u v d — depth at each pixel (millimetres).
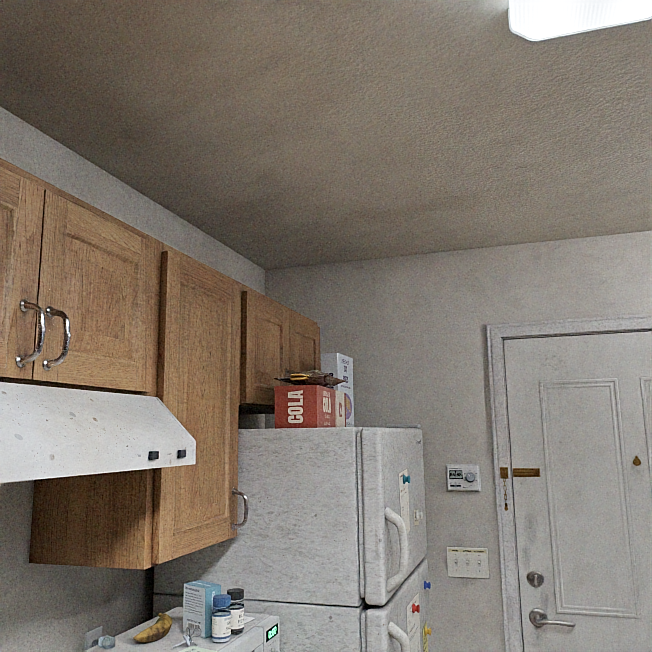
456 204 2157
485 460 2523
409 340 2698
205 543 1595
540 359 2524
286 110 1517
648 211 2256
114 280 1310
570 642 2328
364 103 1491
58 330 1139
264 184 1960
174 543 1458
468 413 2573
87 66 1325
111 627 1733
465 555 2482
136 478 1414
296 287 2901
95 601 1678
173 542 1454
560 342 2511
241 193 2030
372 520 1700
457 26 1214
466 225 2377
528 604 2392
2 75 1353
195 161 1789
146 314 1411
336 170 1865
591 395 2444
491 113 1547
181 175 1883
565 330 2496
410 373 2673
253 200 2092
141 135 1631
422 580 2215
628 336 2438
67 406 1089
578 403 2454
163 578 1859
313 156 1769
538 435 2479
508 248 2633
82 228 1222
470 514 2507
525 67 1354
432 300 2696
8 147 1494
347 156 1773
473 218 2301
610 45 1281
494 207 2192
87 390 1194
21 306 1055
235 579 1790
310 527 1749
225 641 1494
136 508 1401
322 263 2871
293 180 1933
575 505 2398
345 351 2778
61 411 1061
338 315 2816
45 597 1509
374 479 1716
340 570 1704
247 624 1626
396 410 2666
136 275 1394
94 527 1426
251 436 1847
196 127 1593
